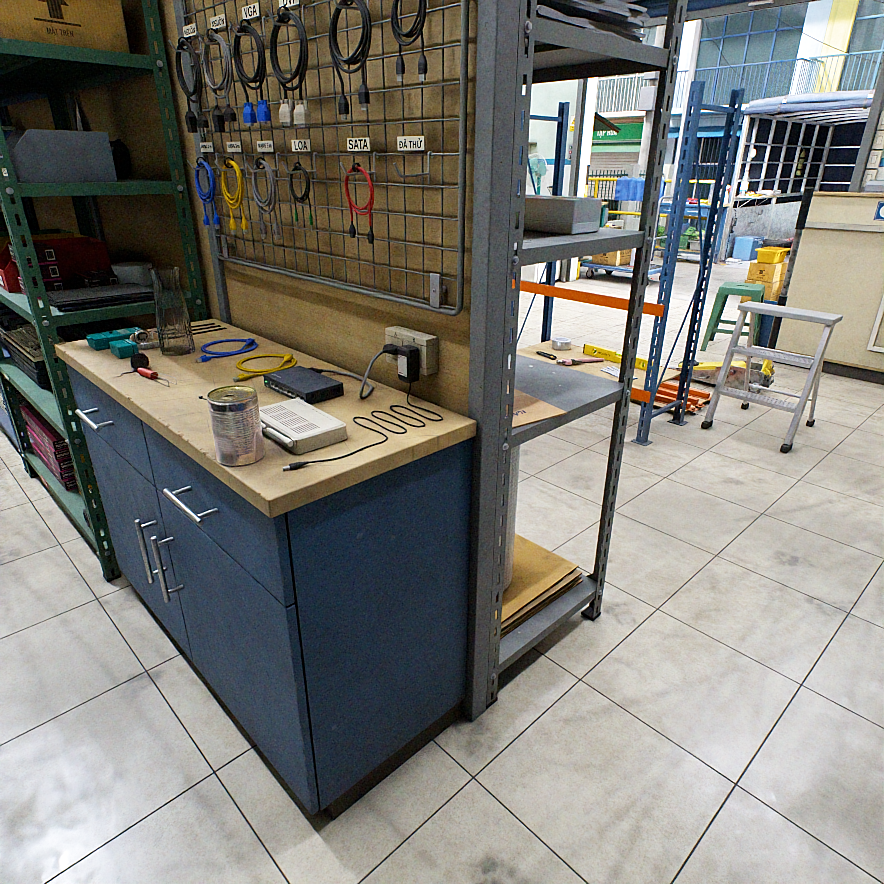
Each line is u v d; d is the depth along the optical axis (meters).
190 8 1.494
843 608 1.848
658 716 1.480
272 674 1.106
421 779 1.325
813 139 9.494
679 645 1.699
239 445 0.946
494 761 1.366
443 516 1.173
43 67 1.820
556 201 1.293
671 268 2.579
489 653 1.424
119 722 1.454
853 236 3.609
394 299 1.205
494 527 1.272
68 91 2.195
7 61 1.718
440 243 1.107
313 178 1.300
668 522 2.280
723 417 3.231
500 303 1.070
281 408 1.110
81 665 1.617
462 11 0.904
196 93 1.554
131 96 1.883
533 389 1.476
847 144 9.838
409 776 1.331
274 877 1.144
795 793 1.305
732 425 3.133
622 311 5.533
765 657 1.661
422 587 1.195
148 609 1.818
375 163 1.172
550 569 1.756
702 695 1.540
